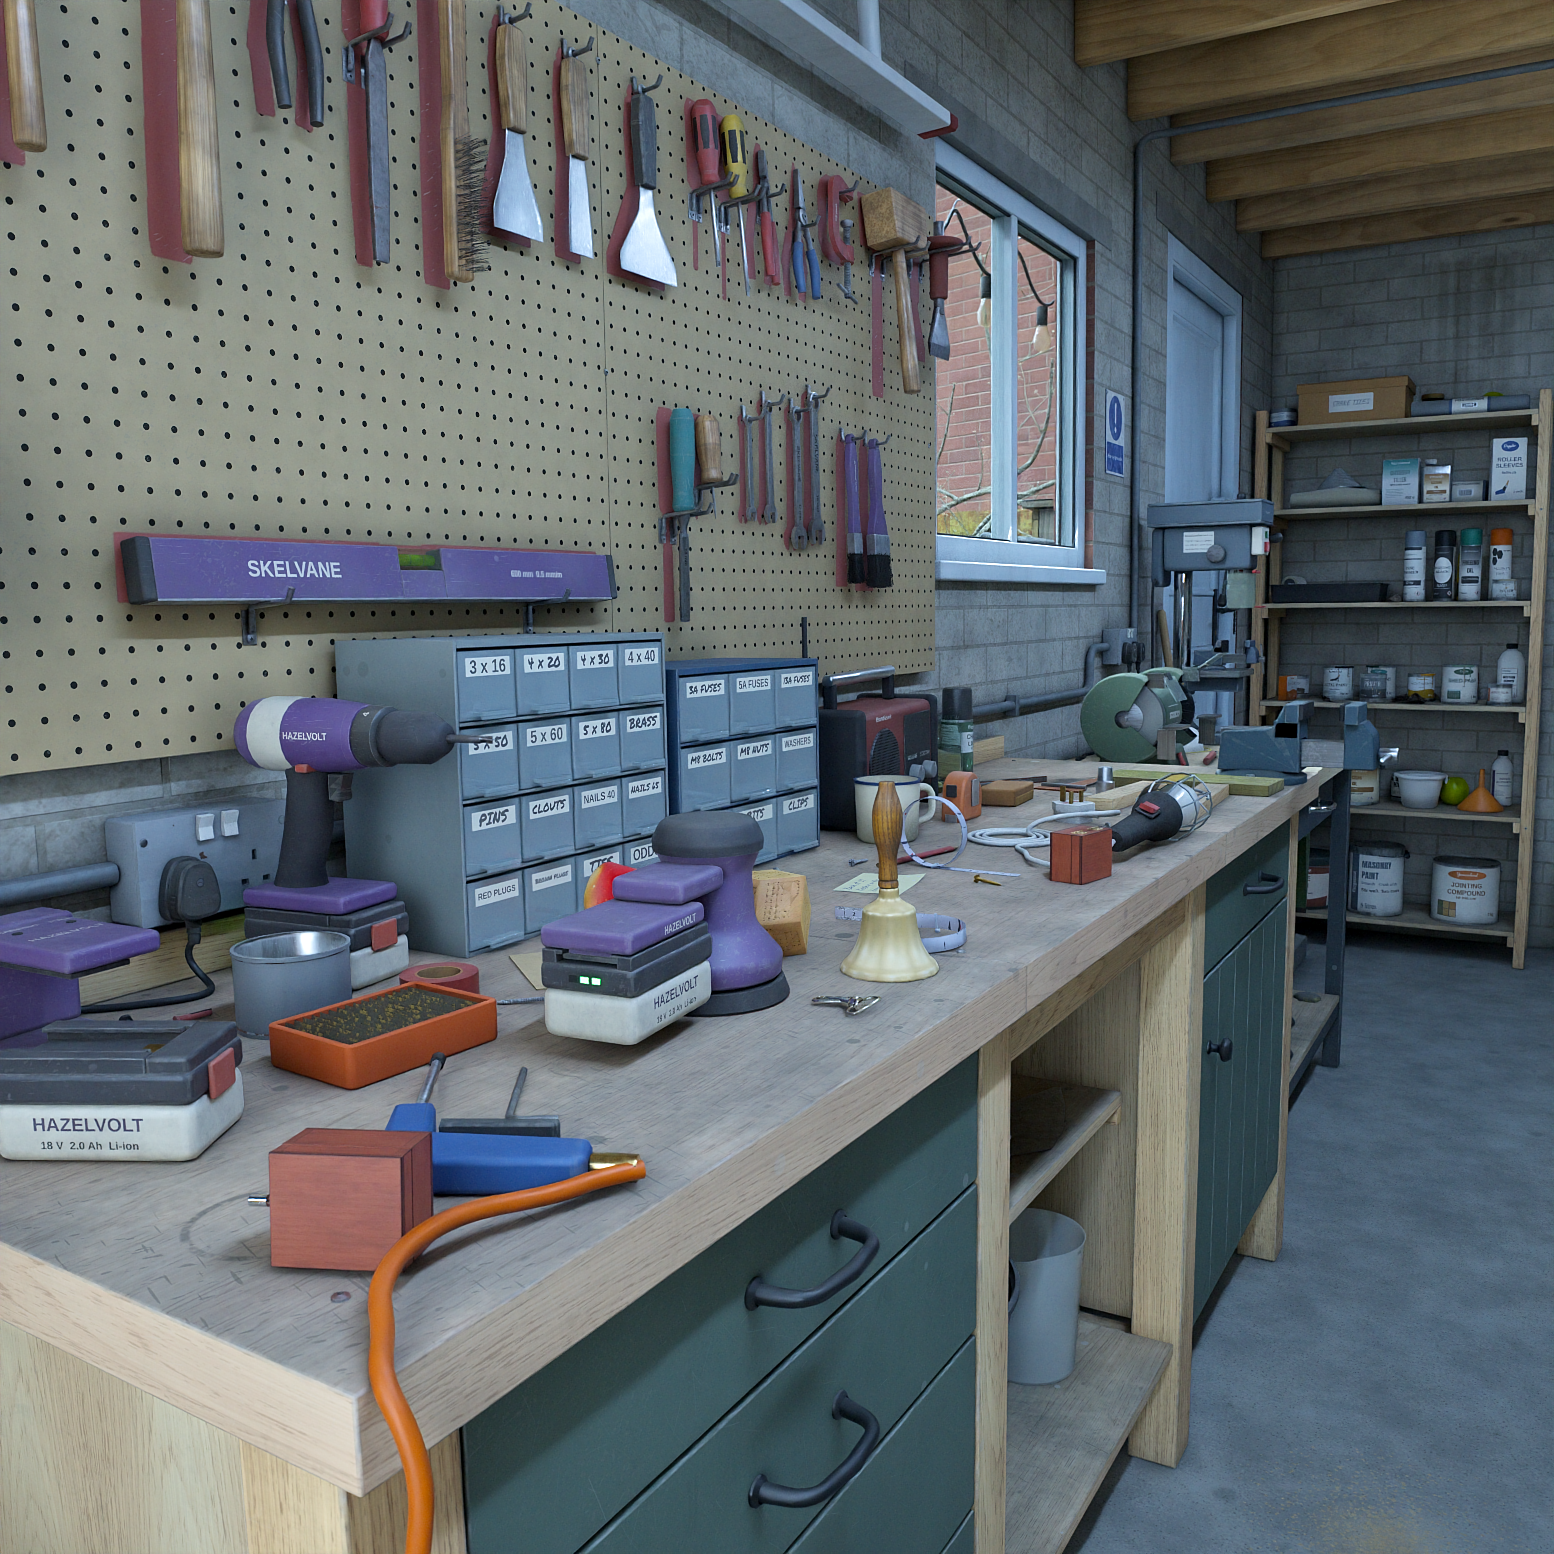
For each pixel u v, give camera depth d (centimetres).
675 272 162.5
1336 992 342.5
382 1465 52.9
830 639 204.4
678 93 164.4
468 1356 57.0
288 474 118.1
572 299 149.5
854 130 208.2
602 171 152.7
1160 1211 181.8
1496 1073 337.8
